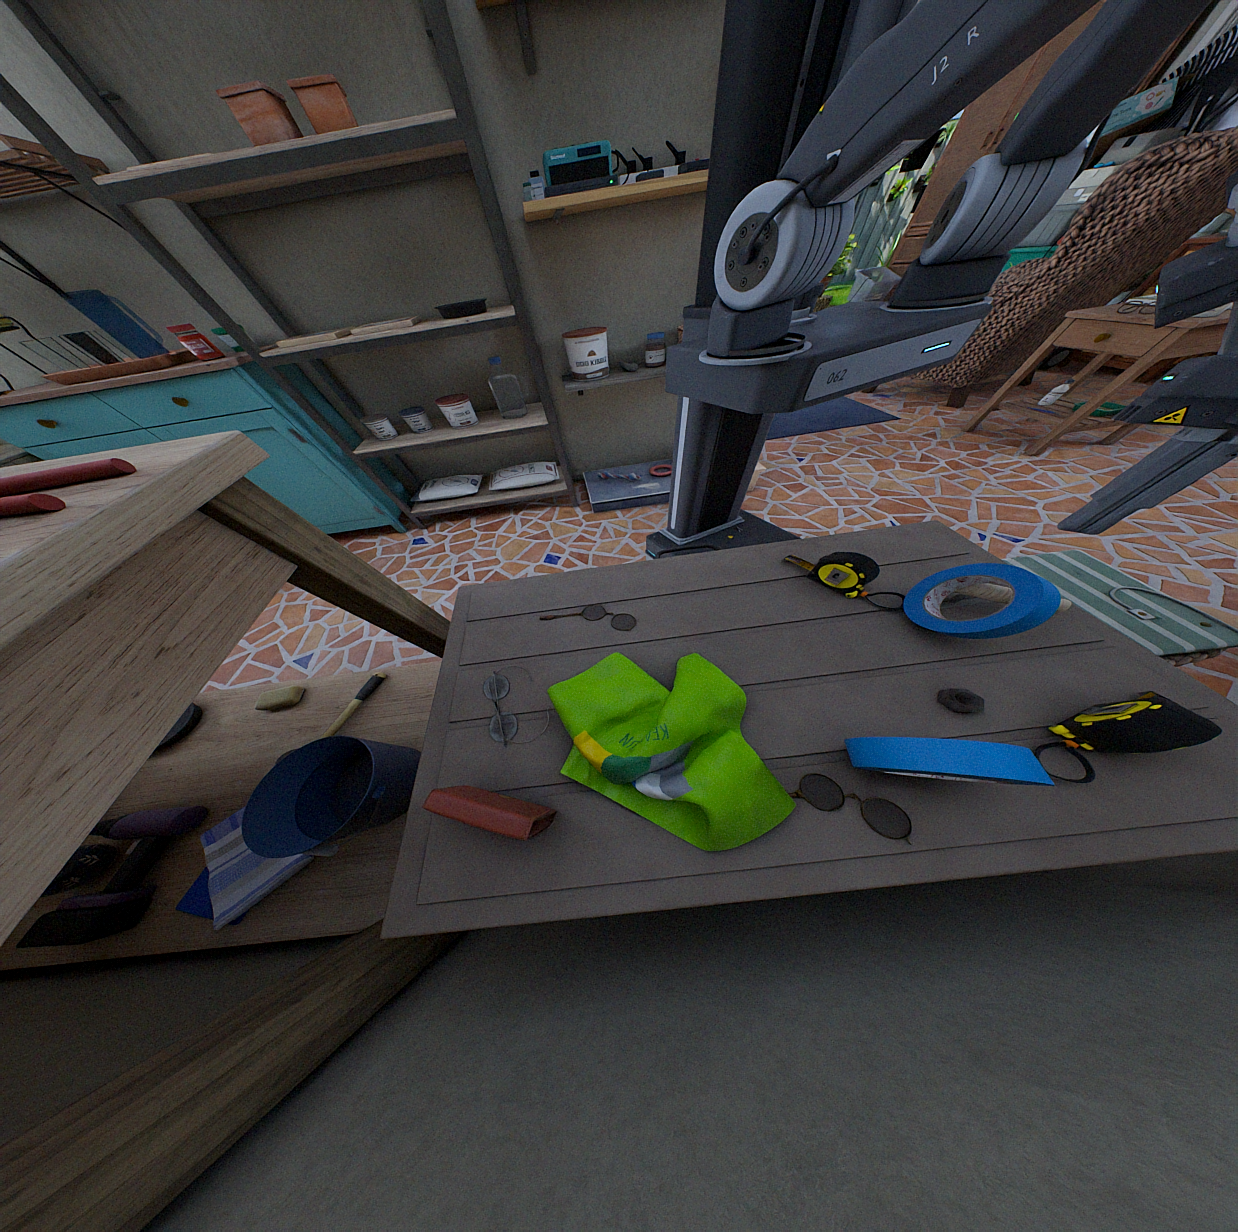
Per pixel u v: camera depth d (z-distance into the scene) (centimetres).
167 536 28.6
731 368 45.0
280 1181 21.3
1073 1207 16.2
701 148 90.5
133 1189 18.8
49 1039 38.7
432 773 37.1
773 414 74.5
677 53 77.9
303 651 121.2
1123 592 58.4
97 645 23.4
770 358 39.6
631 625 48.1
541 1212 18.3
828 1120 21.1
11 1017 44.4
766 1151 19.9
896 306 50.9
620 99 82.5
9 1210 15.5
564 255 106.4
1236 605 90.9
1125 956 31.8
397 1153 22.2
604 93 81.5
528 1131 22.5
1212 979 28.1
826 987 32.4
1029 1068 22.8
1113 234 130.4
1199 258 24.9
